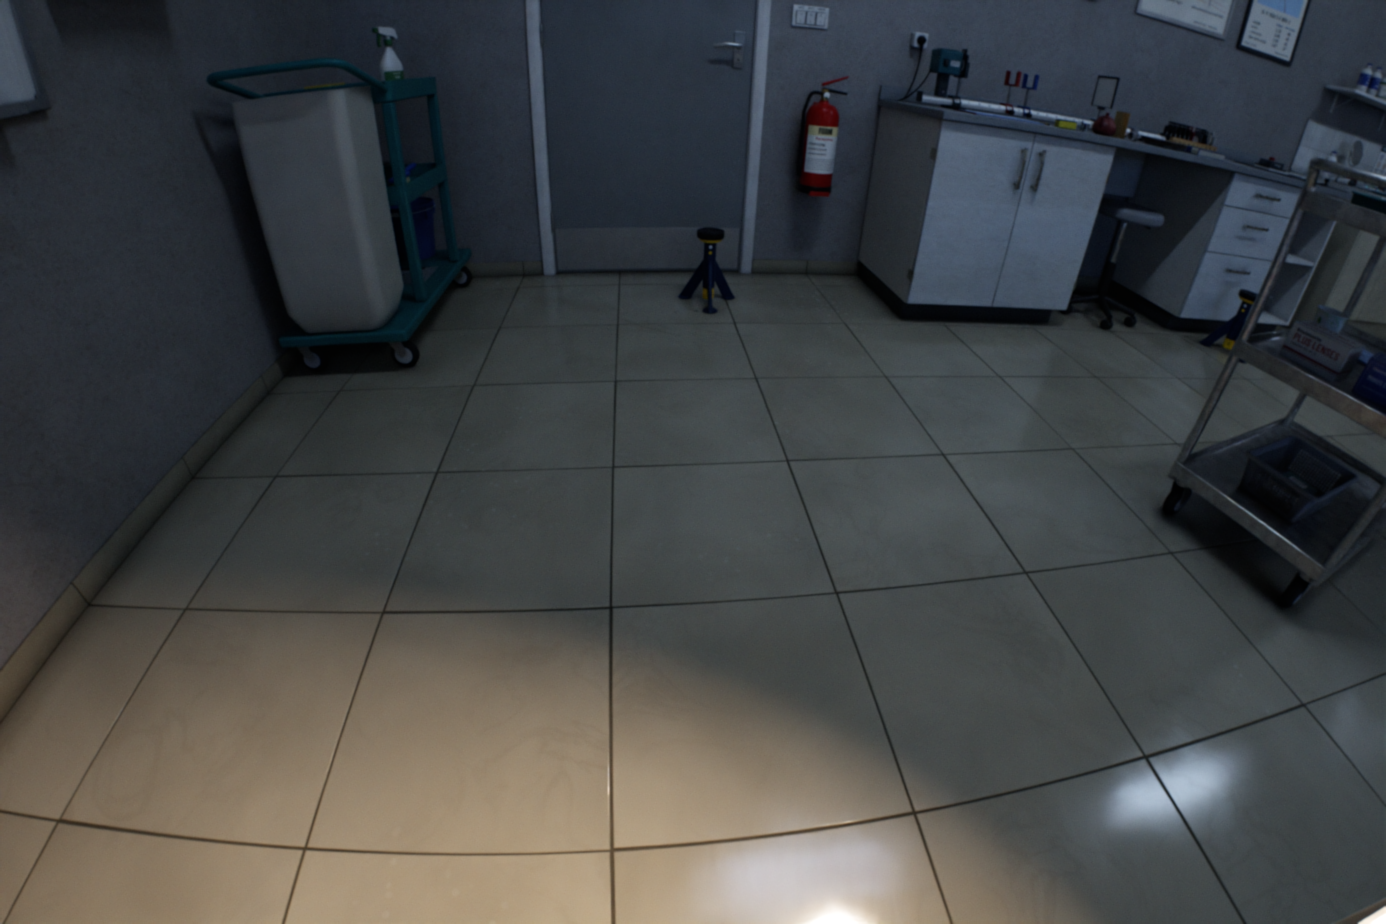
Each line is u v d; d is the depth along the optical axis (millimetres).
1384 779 756
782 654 1050
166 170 1230
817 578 1210
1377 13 2197
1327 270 2575
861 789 837
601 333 2177
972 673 1015
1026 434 1713
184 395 1348
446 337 2117
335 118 1388
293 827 721
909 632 1095
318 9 1876
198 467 1390
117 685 857
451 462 1486
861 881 721
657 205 2605
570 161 2448
